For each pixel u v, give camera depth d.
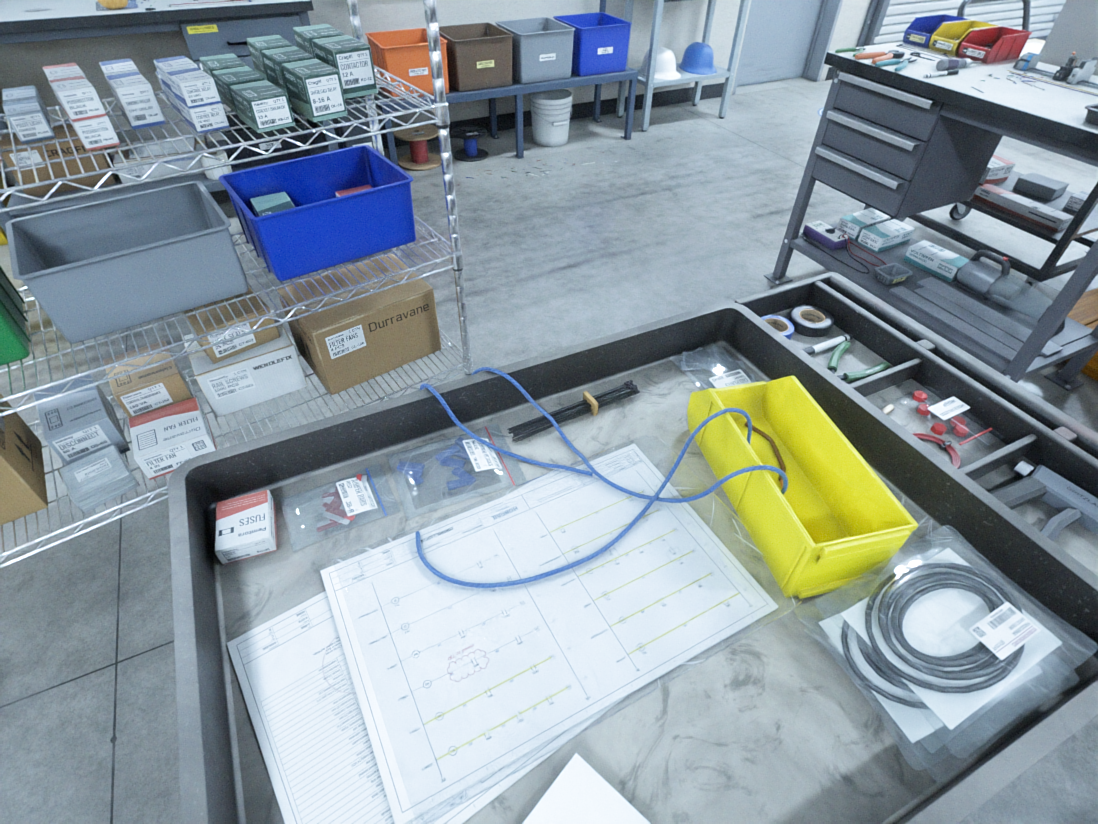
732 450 0.731
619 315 2.428
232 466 0.724
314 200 1.639
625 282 2.614
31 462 1.412
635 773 0.533
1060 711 0.508
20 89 1.182
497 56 3.249
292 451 0.750
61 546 1.604
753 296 0.980
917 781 0.531
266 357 1.585
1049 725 0.500
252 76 1.229
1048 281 2.655
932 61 1.969
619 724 0.563
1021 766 0.477
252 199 1.523
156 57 2.995
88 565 1.563
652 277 2.647
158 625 1.444
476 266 2.702
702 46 3.941
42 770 1.216
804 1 4.598
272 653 0.608
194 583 0.597
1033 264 2.764
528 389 0.871
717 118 4.238
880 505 0.655
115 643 1.411
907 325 0.927
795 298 1.024
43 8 2.312
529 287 2.577
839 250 2.430
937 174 2.021
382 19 3.319
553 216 3.079
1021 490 0.715
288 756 0.539
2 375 2.117
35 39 2.229
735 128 4.088
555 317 2.413
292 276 1.445
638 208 3.157
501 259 2.750
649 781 0.529
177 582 0.589
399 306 1.653
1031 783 1.216
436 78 1.264
